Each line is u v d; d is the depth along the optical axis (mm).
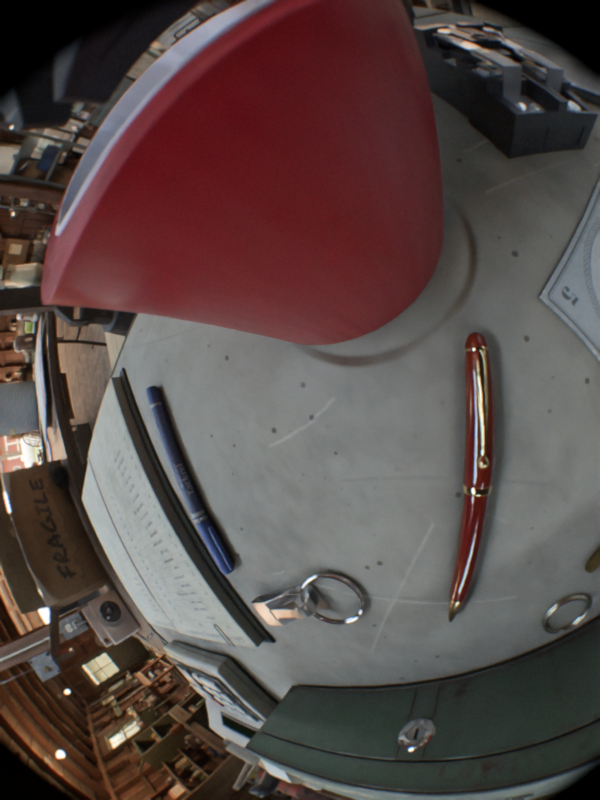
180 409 167
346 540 121
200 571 170
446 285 85
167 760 783
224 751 781
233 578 171
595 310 55
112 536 288
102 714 1589
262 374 130
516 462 82
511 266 71
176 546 177
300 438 125
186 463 172
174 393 168
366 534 116
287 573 144
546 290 65
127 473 200
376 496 111
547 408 73
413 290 81
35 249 558
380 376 103
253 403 135
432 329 91
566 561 70
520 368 77
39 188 641
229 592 174
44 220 2083
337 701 126
